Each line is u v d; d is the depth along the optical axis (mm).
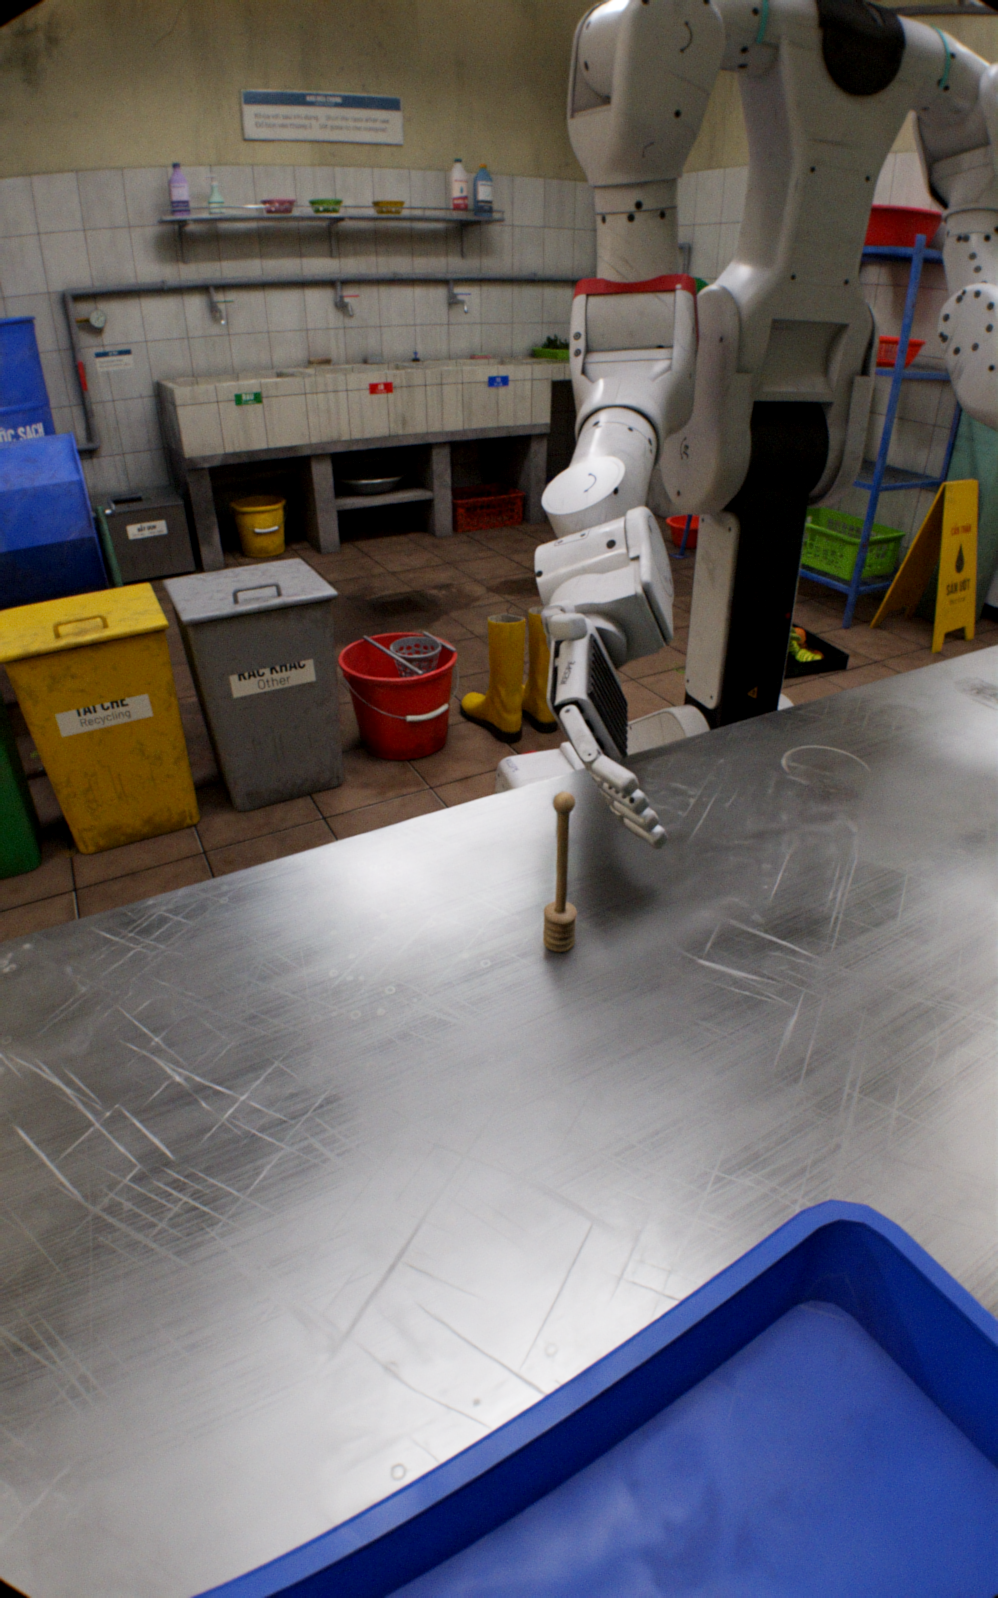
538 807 618
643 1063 417
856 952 486
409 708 2134
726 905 523
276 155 3381
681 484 992
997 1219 338
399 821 1996
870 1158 368
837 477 972
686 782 650
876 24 660
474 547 4034
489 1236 339
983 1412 254
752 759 682
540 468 4283
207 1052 420
